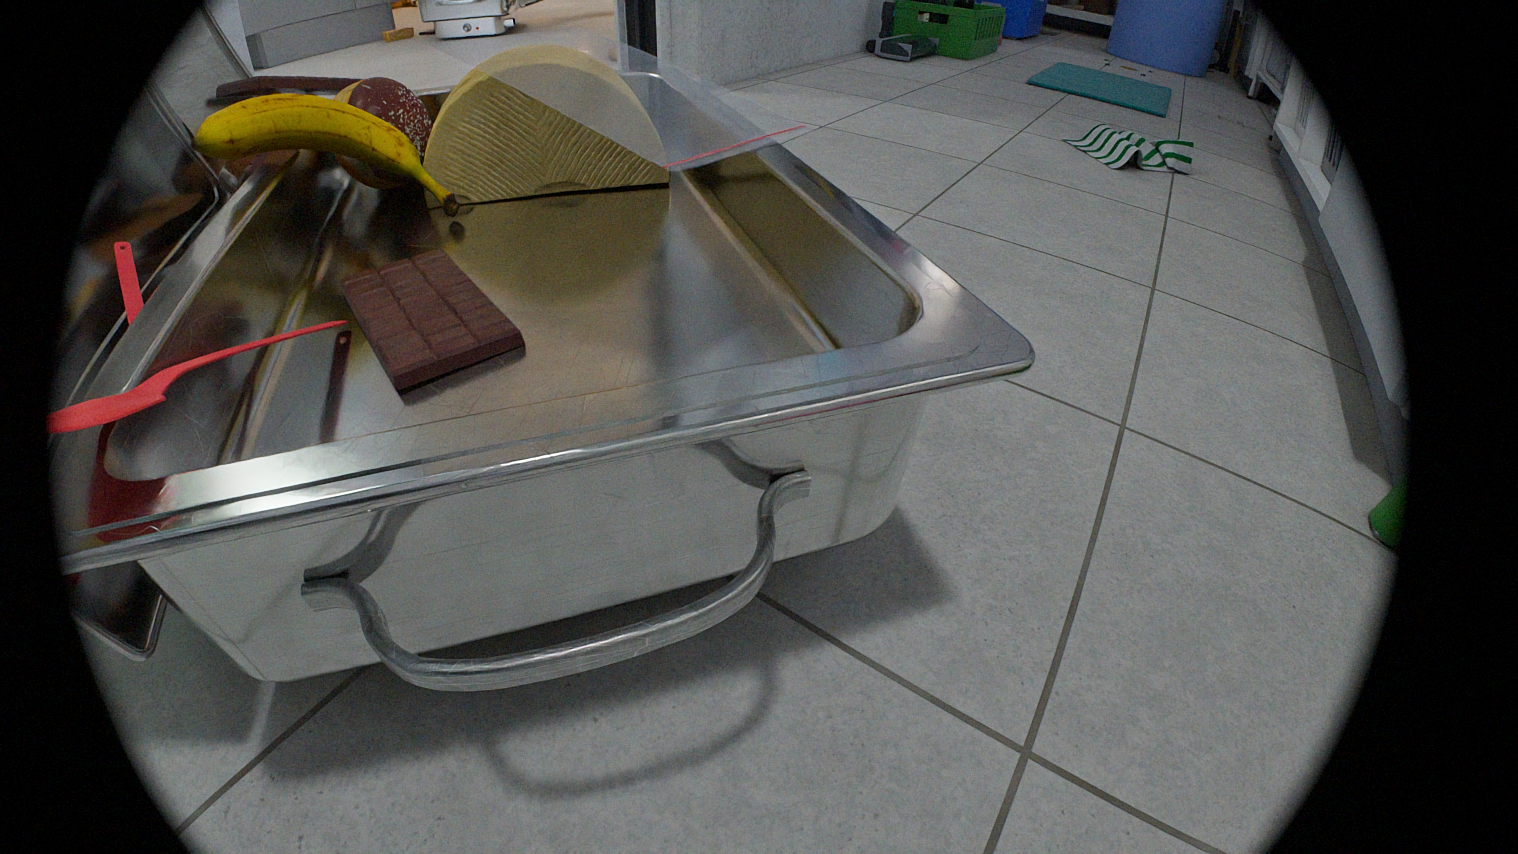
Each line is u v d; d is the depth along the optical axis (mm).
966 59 1780
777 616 327
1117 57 2273
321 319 333
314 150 414
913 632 321
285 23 1779
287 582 181
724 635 318
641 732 279
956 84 1454
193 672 283
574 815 250
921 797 258
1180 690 293
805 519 250
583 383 291
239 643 192
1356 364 547
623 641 173
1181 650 310
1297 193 988
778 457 218
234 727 265
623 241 412
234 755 254
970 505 391
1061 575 350
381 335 299
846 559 357
